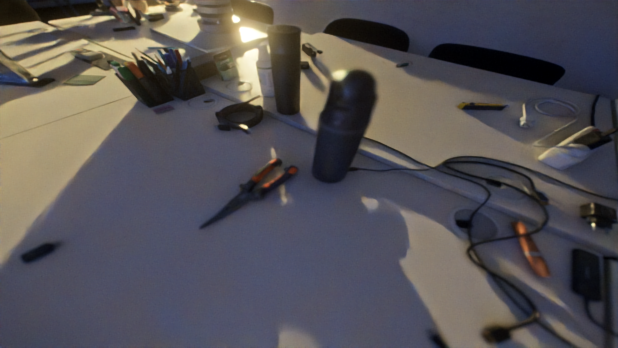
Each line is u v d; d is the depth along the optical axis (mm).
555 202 420
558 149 470
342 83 242
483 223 400
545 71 768
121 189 426
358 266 342
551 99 693
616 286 329
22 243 349
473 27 1487
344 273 335
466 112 626
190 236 366
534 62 779
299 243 364
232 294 311
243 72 752
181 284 317
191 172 461
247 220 390
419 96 679
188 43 946
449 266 347
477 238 380
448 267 346
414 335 286
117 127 553
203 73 694
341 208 413
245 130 488
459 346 279
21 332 275
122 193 420
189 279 322
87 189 423
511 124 593
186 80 614
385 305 308
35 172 447
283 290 316
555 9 1233
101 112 594
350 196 432
